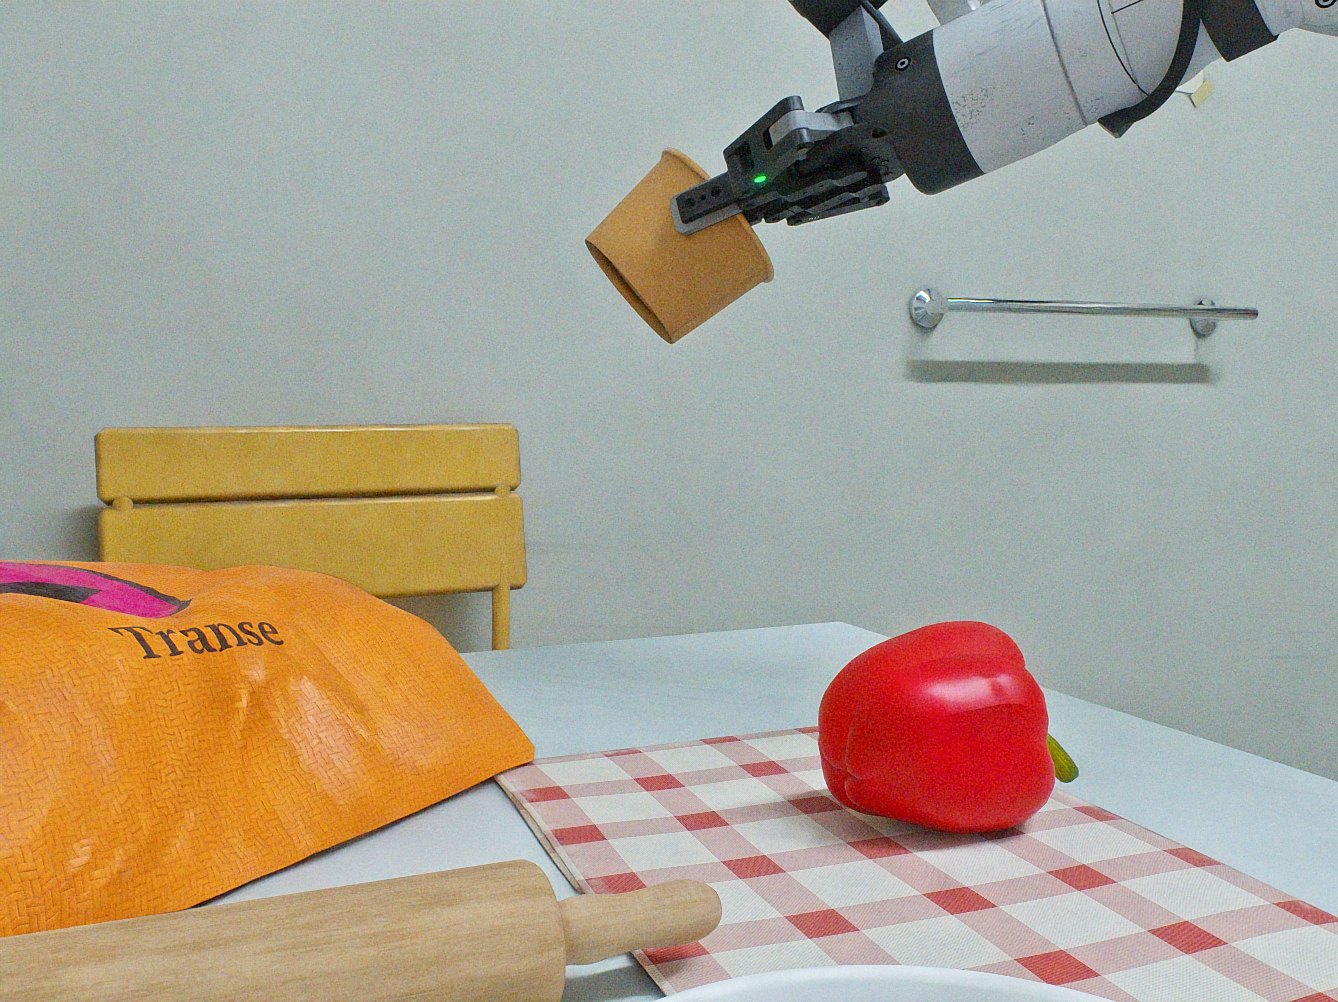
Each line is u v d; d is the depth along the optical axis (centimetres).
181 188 117.6
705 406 140.7
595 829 46.2
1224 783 52.7
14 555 114.4
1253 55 168.7
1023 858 43.5
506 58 128.8
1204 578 172.4
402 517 120.1
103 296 115.7
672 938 33.8
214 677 45.1
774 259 142.7
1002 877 41.8
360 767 47.1
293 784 45.2
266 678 47.0
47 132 112.9
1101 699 166.8
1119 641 167.3
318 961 29.1
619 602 138.4
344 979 29.2
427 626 57.0
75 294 114.8
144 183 116.3
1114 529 165.4
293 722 46.7
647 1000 33.9
